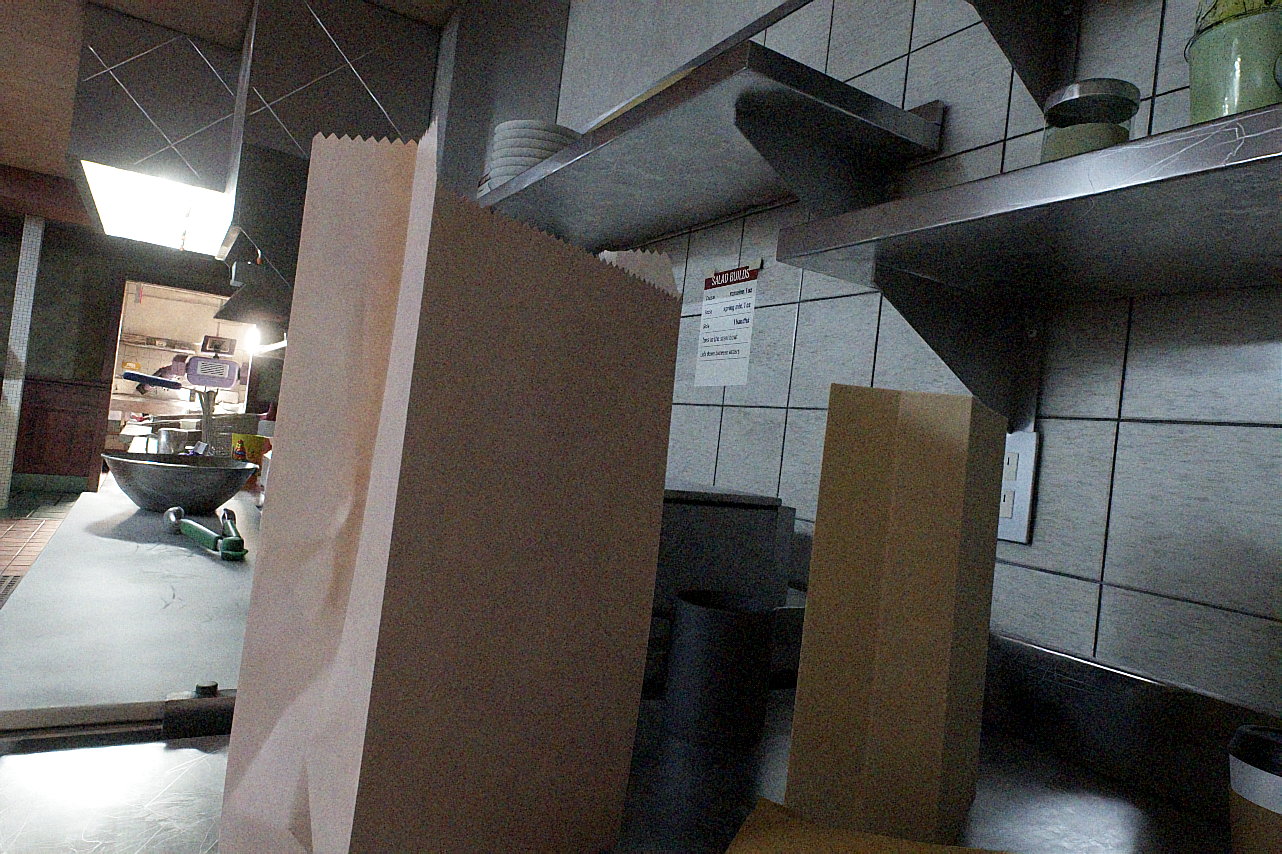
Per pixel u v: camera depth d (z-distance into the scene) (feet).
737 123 2.970
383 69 9.765
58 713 1.734
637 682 1.463
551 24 6.866
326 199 1.093
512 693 1.143
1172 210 1.695
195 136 11.194
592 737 1.342
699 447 4.359
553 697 1.229
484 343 1.032
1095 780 2.147
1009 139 2.938
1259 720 1.911
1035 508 2.682
